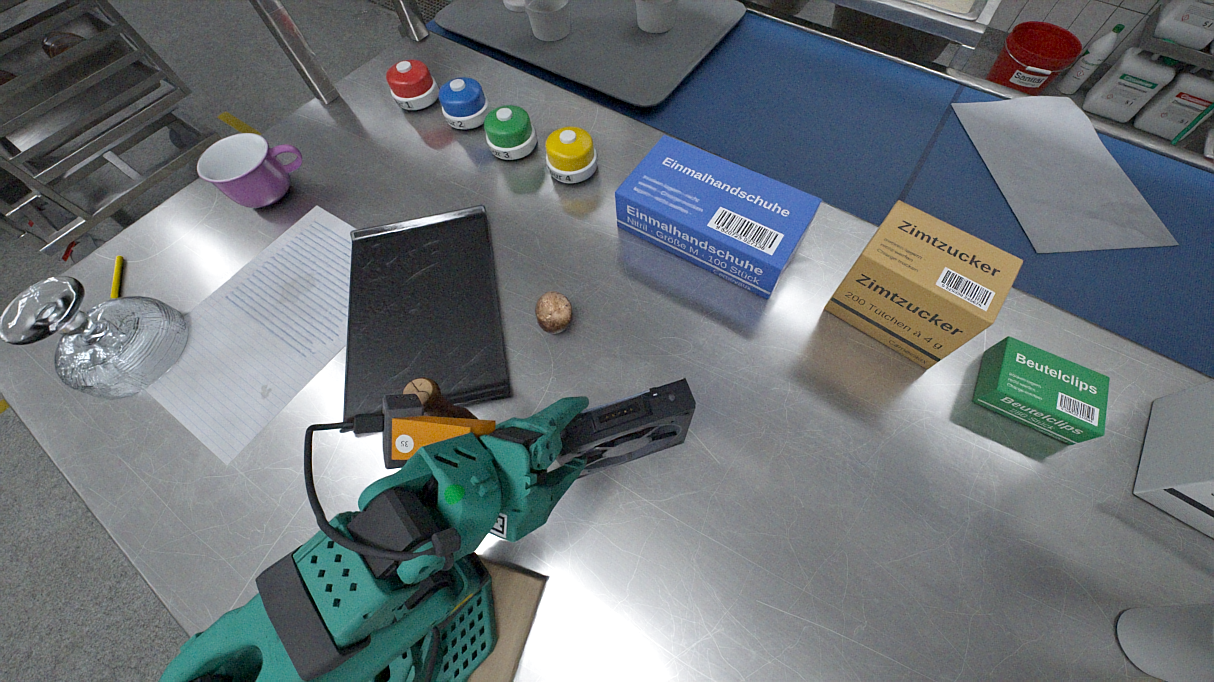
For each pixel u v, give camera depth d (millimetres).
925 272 436
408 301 556
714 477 460
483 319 542
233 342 545
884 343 520
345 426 301
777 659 389
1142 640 365
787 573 419
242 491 465
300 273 590
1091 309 581
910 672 382
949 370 506
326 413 501
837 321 538
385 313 549
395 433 297
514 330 543
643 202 545
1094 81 2050
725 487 455
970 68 2157
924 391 495
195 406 509
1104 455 459
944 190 680
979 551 422
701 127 756
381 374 513
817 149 725
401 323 542
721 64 832
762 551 428
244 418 501
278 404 507
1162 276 601
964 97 775
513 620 395
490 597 396
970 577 413
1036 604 401
